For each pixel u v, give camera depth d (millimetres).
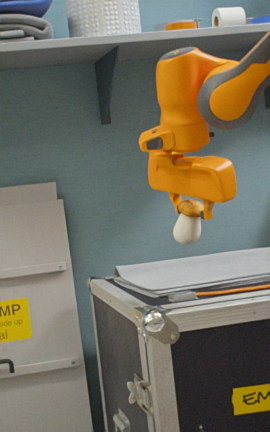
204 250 2304
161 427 1541
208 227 2304
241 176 2318
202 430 1551
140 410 1699
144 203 2263
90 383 2250
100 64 2148
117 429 1928
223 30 1964
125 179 2250
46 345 2145
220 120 1485
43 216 2172
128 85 2242
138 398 1643
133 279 1936
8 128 2179
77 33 1991
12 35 1882
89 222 2233
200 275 1900
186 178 1642
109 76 2060
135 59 2243
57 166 2210
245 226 2326
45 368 2122
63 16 2198
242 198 2321
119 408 1927
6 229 2150
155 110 2260
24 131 2188
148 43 1968
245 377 1573
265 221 2338
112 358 1940
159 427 1542
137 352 1660
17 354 2129
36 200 2170
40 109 2195
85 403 2152
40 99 2194
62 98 2206
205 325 1551
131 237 2259
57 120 2205
